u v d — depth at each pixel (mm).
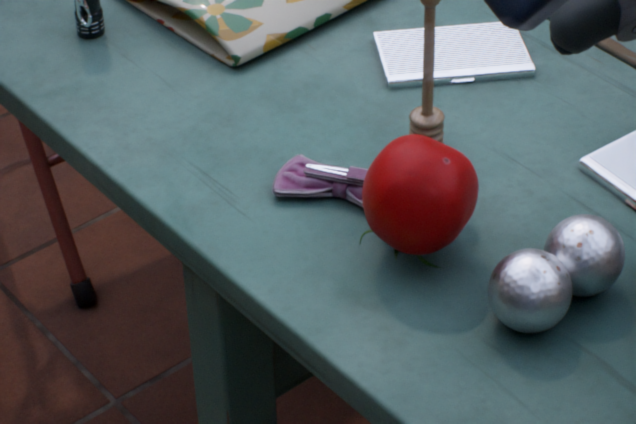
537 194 822
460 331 738
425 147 747
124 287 1866
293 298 760
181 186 834
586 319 742
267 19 939
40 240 1941
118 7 988
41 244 1935
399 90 904
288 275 774
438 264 778
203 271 796
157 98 903
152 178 841
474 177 753
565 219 746
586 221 736
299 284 768
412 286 765
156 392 1721
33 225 1966
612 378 709
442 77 905
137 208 831
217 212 816
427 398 702
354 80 913
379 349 729
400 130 871
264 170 844
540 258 716
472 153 853
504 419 690
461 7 979
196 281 859
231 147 862
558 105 888
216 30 927
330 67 925
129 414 1694
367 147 859
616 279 742
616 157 837
